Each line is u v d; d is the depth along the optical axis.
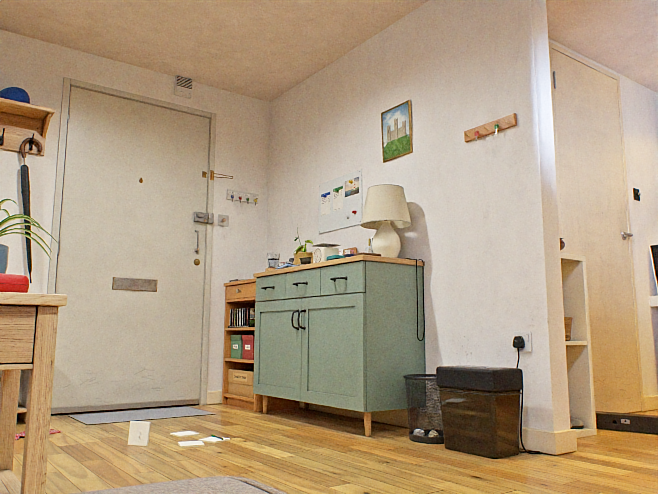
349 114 3.707
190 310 4.005
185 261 4.026
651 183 4.163
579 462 2.201
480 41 2.866
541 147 2.547
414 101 3.218
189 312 3.999
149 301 3.845
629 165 4.003
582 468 2.101
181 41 3.650
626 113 4.068
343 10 3.296
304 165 4.092
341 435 2.780
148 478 1.935
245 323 3.890
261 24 3.447
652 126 4.281
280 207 4.311
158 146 4.011
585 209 3.578
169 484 0.327
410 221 3.034
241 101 4.445
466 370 2.376
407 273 2.966
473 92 2.872
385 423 3.164
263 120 4.542
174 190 4.041
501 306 2.620
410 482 1.893
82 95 3.750
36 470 1.059
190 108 4.171
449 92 3.006
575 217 3.502
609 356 3.538
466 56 2.932
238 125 4.404
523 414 2.477
